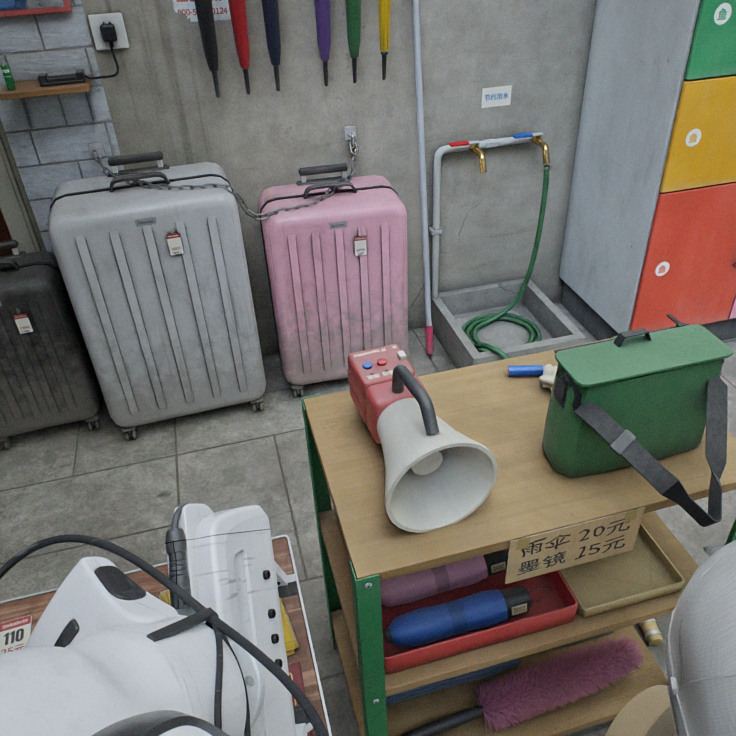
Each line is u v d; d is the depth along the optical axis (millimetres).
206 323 1954
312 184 2059
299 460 2025
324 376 2212
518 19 2050
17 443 2133
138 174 1804
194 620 340
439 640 1074
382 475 990
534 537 896
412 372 997
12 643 767
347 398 1138
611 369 886
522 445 1031
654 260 2090
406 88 2075
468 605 1065
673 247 2081
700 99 1820
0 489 1972
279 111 2013
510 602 1075
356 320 2116
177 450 2081
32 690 242
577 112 2271
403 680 1027
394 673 1037
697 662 399
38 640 361
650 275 2119
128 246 1763
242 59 1838
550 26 2087
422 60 2041
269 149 2067
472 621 1056
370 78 2030
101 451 2089
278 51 1850
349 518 926
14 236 2030
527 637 1077
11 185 1949
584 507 927
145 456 2063
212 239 1815
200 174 1879
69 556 1766
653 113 1915
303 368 2170
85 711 249
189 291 1883
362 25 1942
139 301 1855
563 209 2470
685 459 994
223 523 408
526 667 1312
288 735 416
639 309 2187
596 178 2252
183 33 1833
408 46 2008
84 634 343
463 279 2524
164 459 2049
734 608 383
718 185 2000
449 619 1051
